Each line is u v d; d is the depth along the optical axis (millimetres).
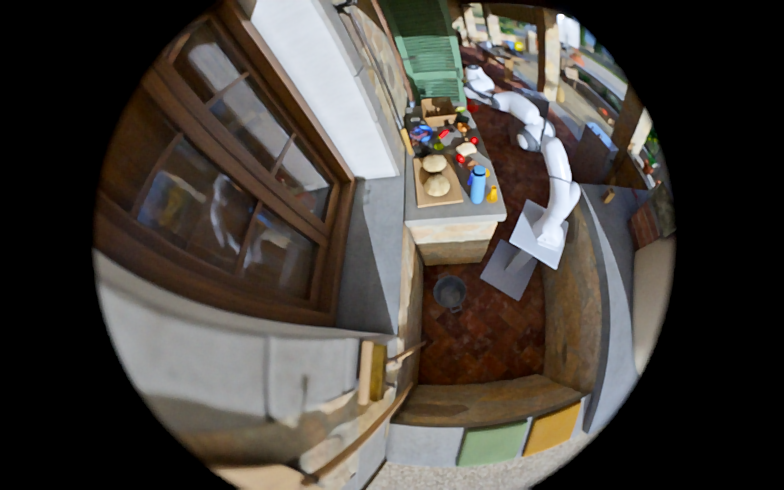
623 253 498
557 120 2117
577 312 803
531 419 440
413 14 1010
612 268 518
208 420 80
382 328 798
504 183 1991
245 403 148
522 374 1151
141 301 68
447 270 1813
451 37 1181
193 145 318
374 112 757
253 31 287
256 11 211
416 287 1460
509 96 581
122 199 125
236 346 173
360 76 611
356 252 985
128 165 125
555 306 1138
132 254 134
